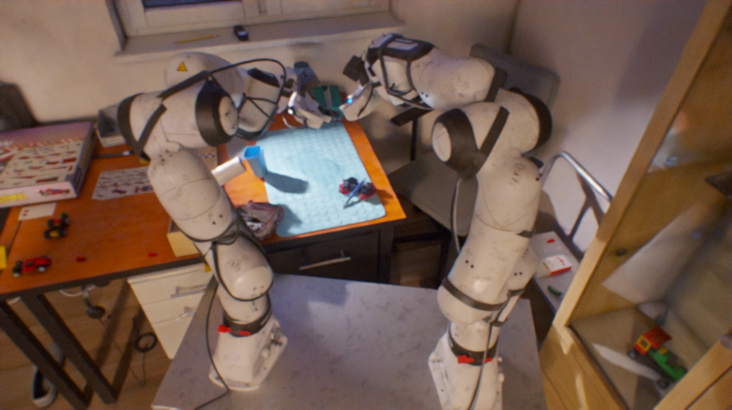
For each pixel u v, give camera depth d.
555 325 1.455
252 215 1.470
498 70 0.849
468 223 1.873
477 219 0.861
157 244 1.405
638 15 1.461
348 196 1.559
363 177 1.633
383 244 1.591
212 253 0.982
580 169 1.463
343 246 1.558
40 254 1.376
